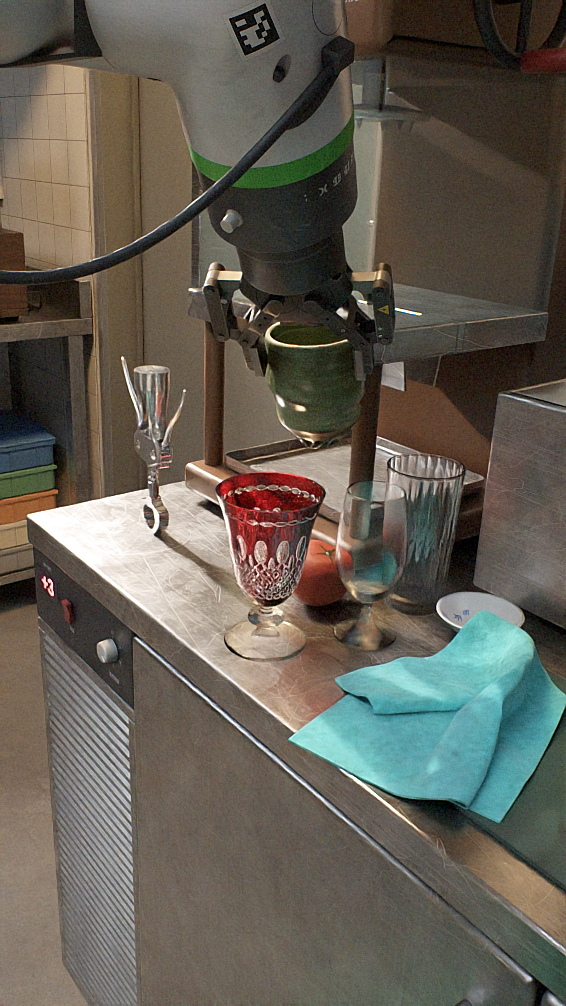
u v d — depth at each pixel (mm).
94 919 1133
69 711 1049
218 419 1037
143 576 880
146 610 817
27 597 2504
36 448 2303
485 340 877
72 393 2205
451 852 546
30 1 453
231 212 547
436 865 553
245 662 739
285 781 676
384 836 590
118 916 1053
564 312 968
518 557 808
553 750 638
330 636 784
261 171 512
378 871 603
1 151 2427
